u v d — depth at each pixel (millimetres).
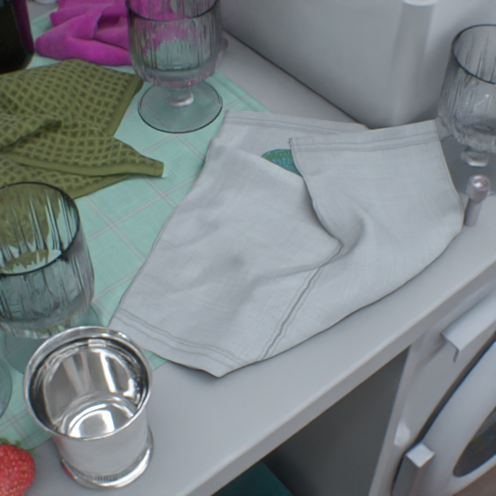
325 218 686
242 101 799
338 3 696
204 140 766
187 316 646
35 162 730
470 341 820
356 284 635
